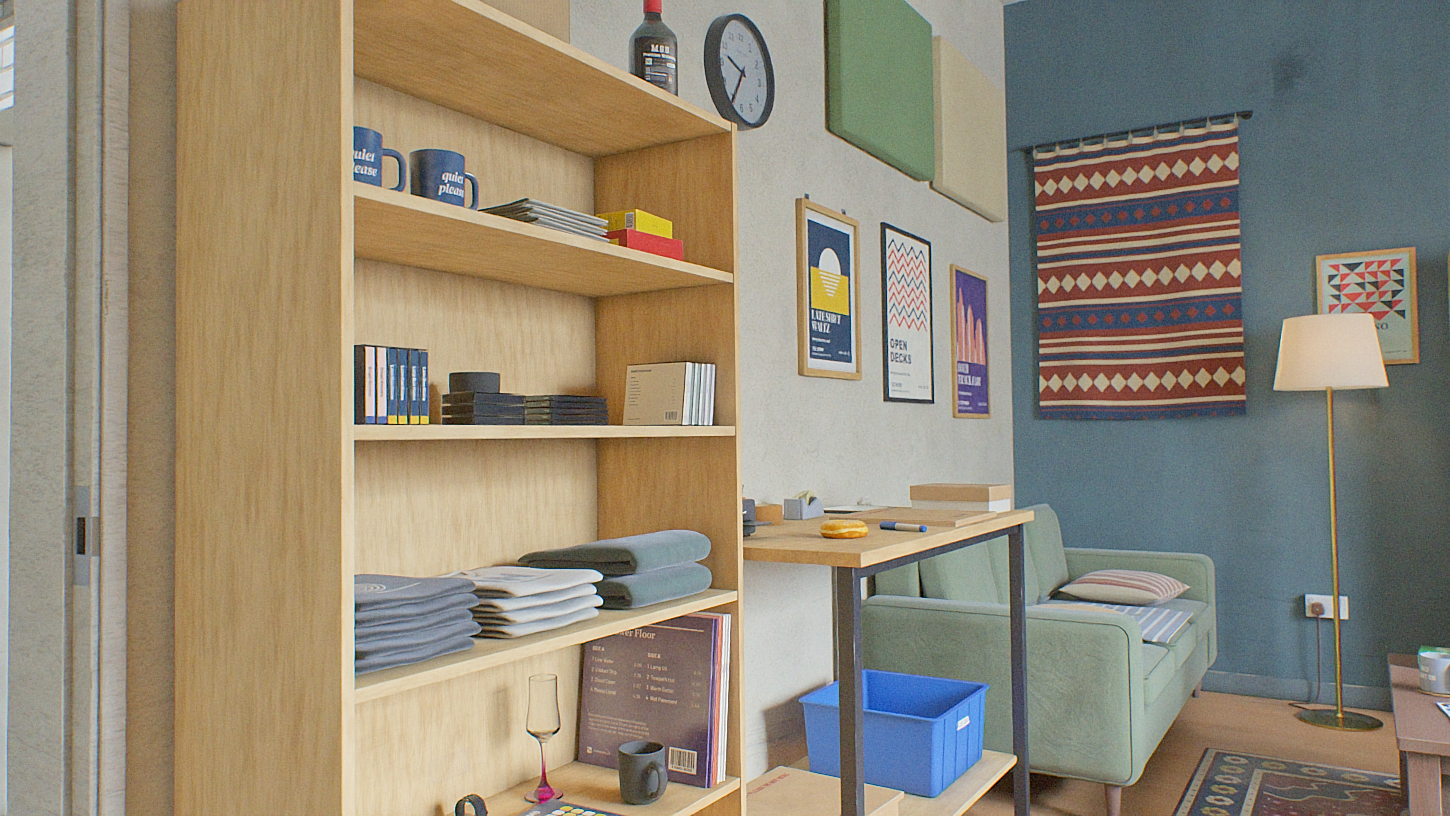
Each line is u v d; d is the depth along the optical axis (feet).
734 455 6.491
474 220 4.624
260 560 4.244
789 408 9.689
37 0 4.626
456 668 4.458
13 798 4.600
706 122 6.359
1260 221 14.033
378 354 4.443
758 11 9.397
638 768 5.926
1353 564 13.373
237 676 4.315
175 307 4.693
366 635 4.220
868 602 10.537
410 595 4.445
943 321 13.336
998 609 9.851
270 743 4.184
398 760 5.584
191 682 4.497
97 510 4.377
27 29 4.672
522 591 4.964
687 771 6.317
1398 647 13.093
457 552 5.989
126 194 4.479
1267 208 13.991
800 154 10.029
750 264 9.144
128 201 4.491
